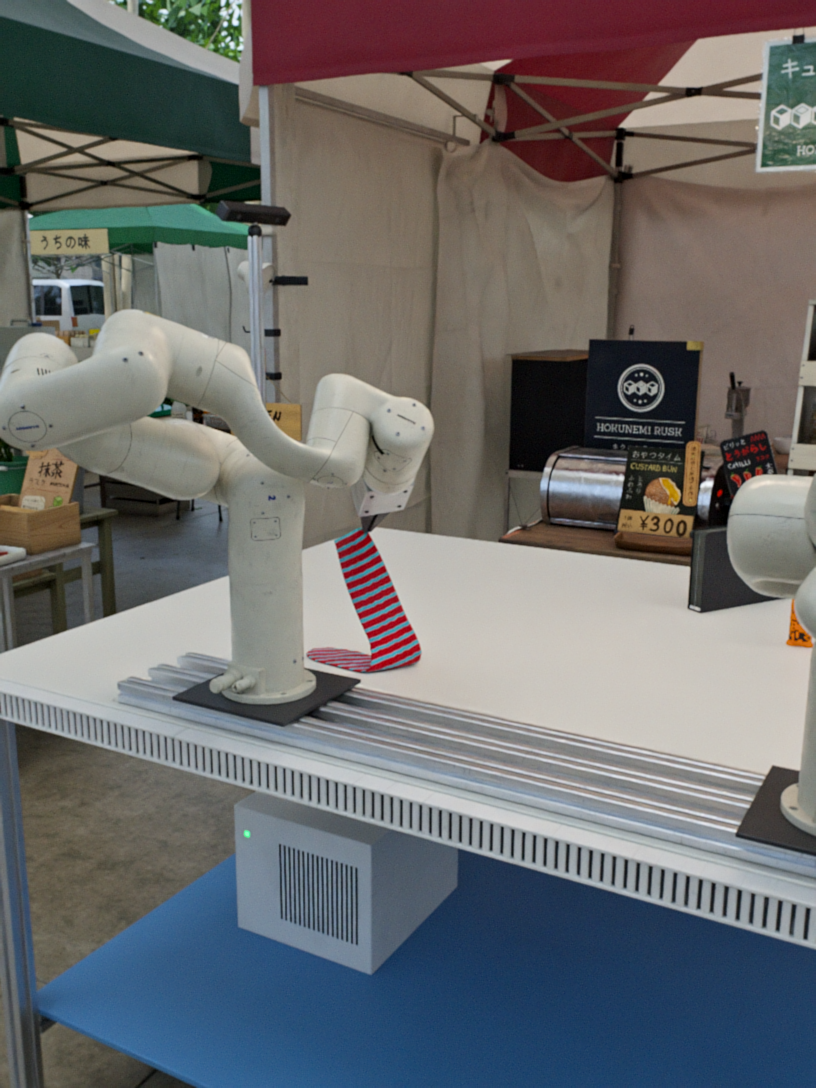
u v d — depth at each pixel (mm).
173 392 1209
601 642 1722
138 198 6850
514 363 4083
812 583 725
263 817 1884
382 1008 1747
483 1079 1589
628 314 5565
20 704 1490
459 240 3967
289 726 1309
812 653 1038
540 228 4707
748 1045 1665
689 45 4667
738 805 1106
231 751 1307
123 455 1249
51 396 1121
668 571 2178
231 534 1331
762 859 1042
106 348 1125
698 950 1908
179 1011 1736
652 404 3001
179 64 4548
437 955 1889
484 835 1147
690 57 4778
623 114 5235
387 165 3576
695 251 5349
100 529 4347
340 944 1852
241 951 1897
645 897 1065
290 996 1775
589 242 5257
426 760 1217
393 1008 1747
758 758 1289
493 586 2055
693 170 5335
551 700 1471
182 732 1362
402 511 3915
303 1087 1570
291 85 2975
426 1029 1697
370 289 3564
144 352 1129
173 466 1269
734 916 1023
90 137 6578
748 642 1727
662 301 5479
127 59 3909
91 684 1521
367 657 1632
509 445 4160
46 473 3358
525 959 1879
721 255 5304
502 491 4358
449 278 3995
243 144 4559
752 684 1538
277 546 1325
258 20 2749
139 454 1254
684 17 2267
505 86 4199
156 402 1148
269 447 1227
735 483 2680
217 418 5648
